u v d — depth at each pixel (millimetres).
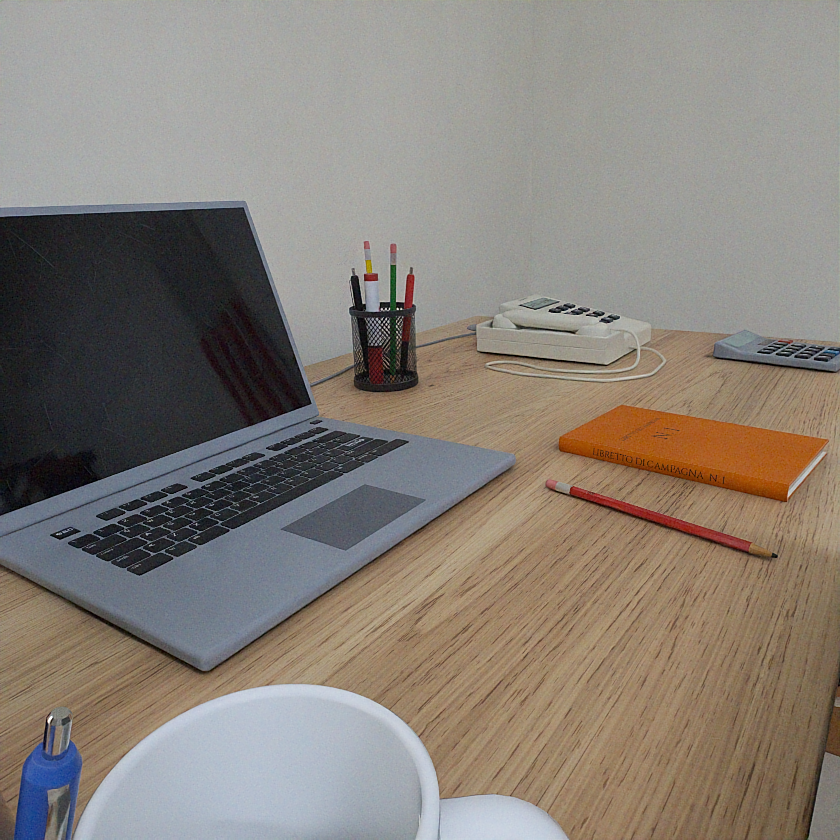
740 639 362
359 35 1099
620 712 314
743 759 286
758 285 1423
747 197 1392
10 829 225
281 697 192
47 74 730
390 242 1238
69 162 761
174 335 607
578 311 1069
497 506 527
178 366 604
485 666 348
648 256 1532
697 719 308
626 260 1562
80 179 773
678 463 564
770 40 1302
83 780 287
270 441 649
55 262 539
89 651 371
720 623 376
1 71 694
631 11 1423
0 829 217
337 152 1097
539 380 880
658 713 313
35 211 536
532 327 1022
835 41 1248
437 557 455
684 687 328
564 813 264
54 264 539
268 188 994
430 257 1346
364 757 190
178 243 629
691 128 1417
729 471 540
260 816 201
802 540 460
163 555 442
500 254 1567
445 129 1325
